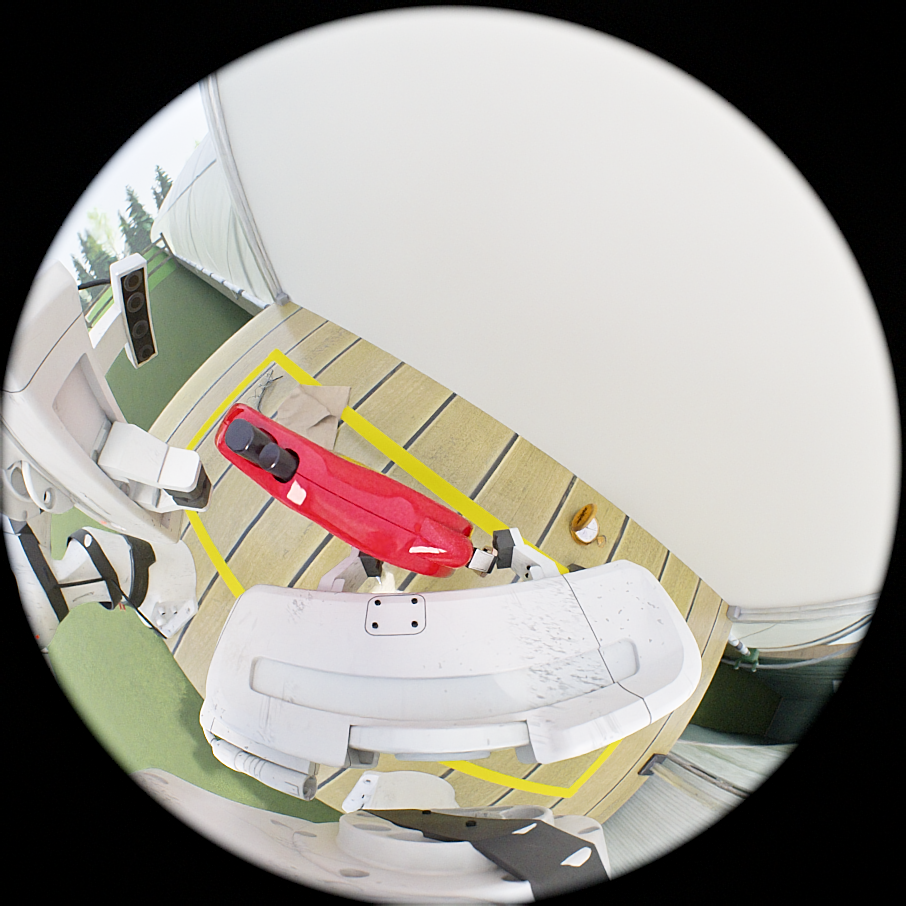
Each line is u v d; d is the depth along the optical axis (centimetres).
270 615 8.1
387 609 8.9
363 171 16.8
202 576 29.5
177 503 7.9
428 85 5.9
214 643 25.2
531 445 42.7
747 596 24.8
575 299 19.4
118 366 151.6
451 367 40.4
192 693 59.4
